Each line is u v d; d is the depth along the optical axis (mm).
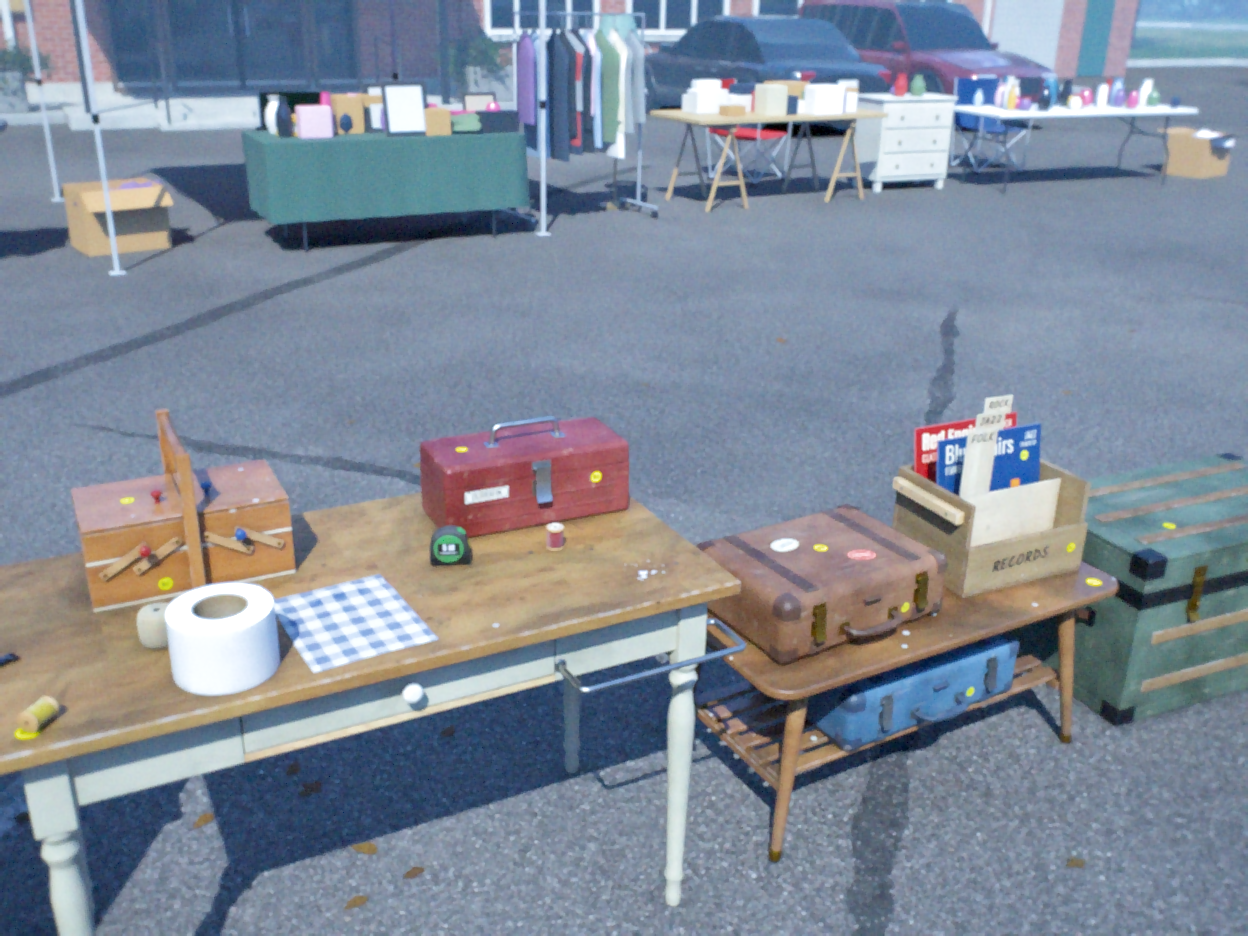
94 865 2437
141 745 1703
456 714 2969
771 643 2371
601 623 1953
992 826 2607
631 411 5138
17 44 14768
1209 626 2974
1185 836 2588
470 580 2049
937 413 5193
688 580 2065
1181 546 2878
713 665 3209
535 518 2252
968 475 2648
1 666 1760
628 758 2812
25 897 2348
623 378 5574
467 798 2662
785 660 2359
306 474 4405
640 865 2469
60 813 1666
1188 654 2988
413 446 4695
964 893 2410
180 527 1937
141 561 1923
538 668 1991
